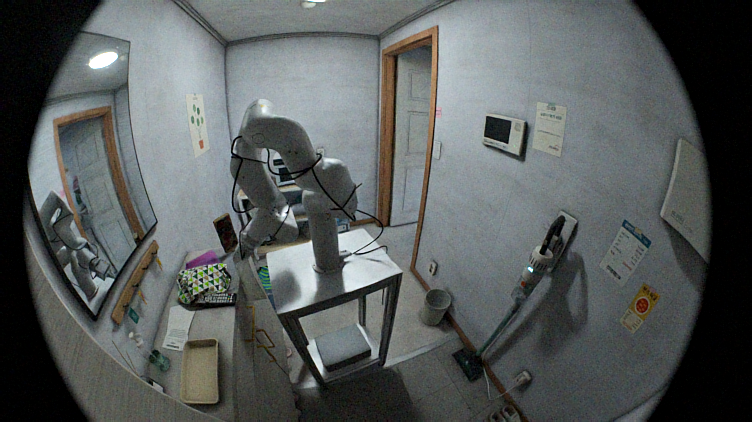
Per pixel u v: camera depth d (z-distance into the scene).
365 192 2.594
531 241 0.789
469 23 0.741
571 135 0.506
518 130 0.727
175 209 0.752
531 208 0.771
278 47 1.464
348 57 1.741
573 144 0.508
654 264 0.205
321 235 0.661
